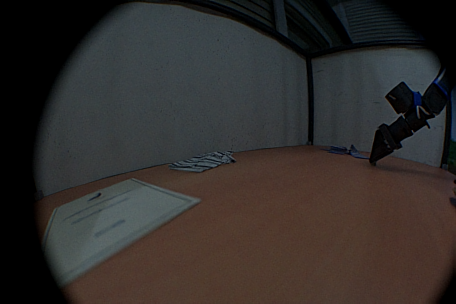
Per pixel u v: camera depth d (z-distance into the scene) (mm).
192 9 295
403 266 55
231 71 503
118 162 340
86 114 225
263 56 583
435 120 325
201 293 61
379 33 1198
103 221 110
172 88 384
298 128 900
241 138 630
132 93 310
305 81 845
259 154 537
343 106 746
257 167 334
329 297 54
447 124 259
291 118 831
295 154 525
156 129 402
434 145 364
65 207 121
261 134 713
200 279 70
